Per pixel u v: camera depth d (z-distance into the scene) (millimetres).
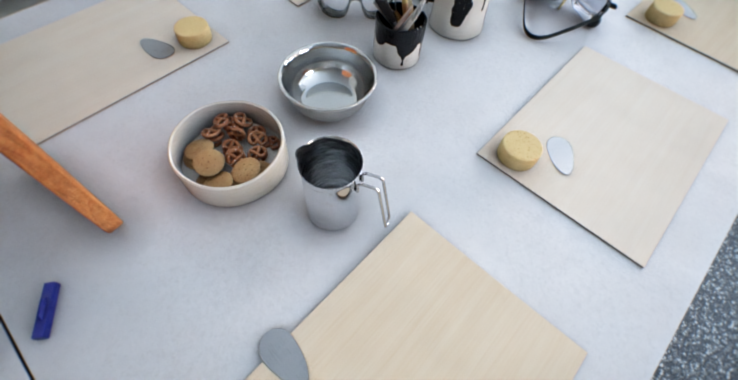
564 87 725
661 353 484
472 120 677
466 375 458
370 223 564
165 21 781
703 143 665
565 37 811
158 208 563
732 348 1249
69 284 500
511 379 458
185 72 712
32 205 558
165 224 550
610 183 613
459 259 534
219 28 782
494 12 847
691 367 1213
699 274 542
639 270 542
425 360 465
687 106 711
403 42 683
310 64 695
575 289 523
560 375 462
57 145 615
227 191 527
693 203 604
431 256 534
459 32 776
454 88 718
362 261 526
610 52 790
